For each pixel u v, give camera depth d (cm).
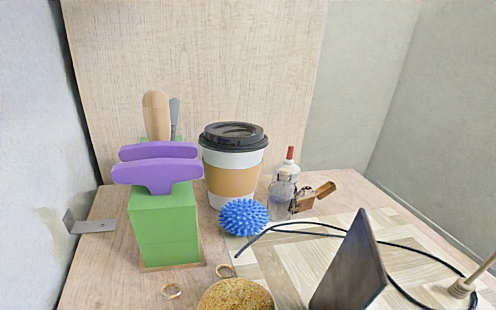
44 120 31.9
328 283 21.9
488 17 110.8
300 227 39.7
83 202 43.6
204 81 44.3
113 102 42.9
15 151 25.0
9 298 20.7
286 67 45.9
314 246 36.0
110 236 36.1
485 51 115.2
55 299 28.5
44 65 32.2
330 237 37.8
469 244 132.8
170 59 41.0
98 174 54.6
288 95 49.2
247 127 39.7
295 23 41.6
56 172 34.4
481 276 31.3
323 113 173.3
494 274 119.1
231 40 41.3
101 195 45.4
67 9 33.6
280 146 55.6
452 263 33.1
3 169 22.8
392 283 29.8
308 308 26.7
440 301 27.7
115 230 37.3
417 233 38.9
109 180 51.4
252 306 23.9
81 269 30.3
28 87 28.2
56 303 28.5
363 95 171.6
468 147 130.4
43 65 31.9
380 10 140.2
